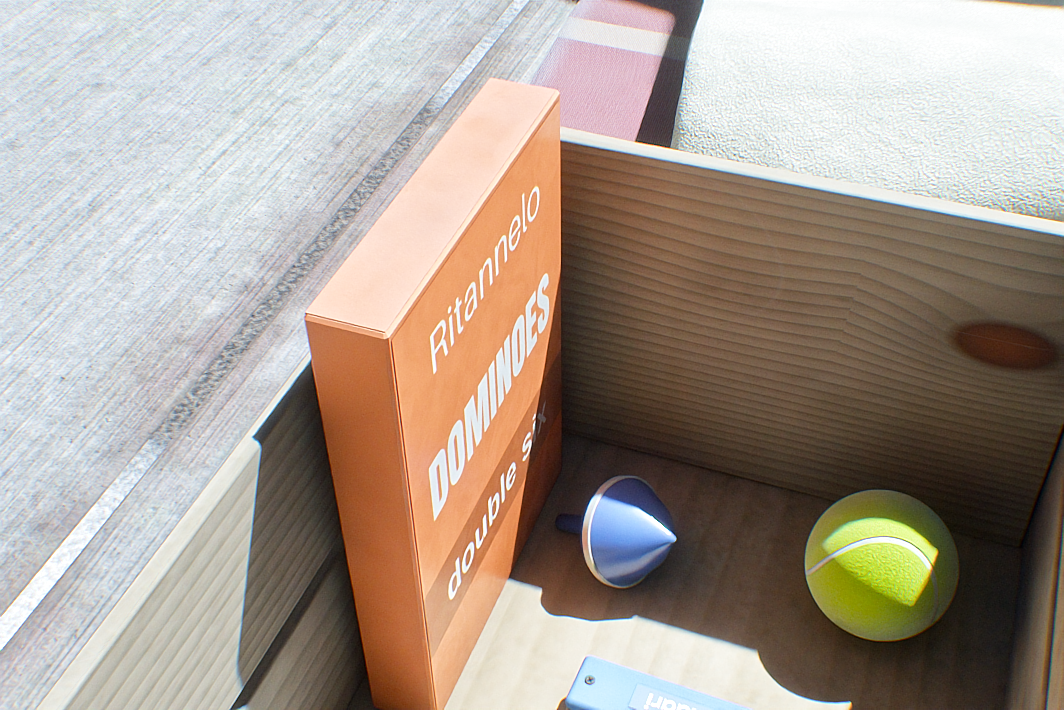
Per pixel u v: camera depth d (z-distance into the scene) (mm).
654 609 588
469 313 464
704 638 575
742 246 555
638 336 610
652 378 624
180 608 392
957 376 558
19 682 591
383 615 500
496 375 511
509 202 478
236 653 436
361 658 551
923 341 553
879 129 763
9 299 802
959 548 612
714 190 541
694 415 630
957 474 594
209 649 416
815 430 608
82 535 660
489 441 522
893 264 533
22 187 896
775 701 550
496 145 476
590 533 574
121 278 816
